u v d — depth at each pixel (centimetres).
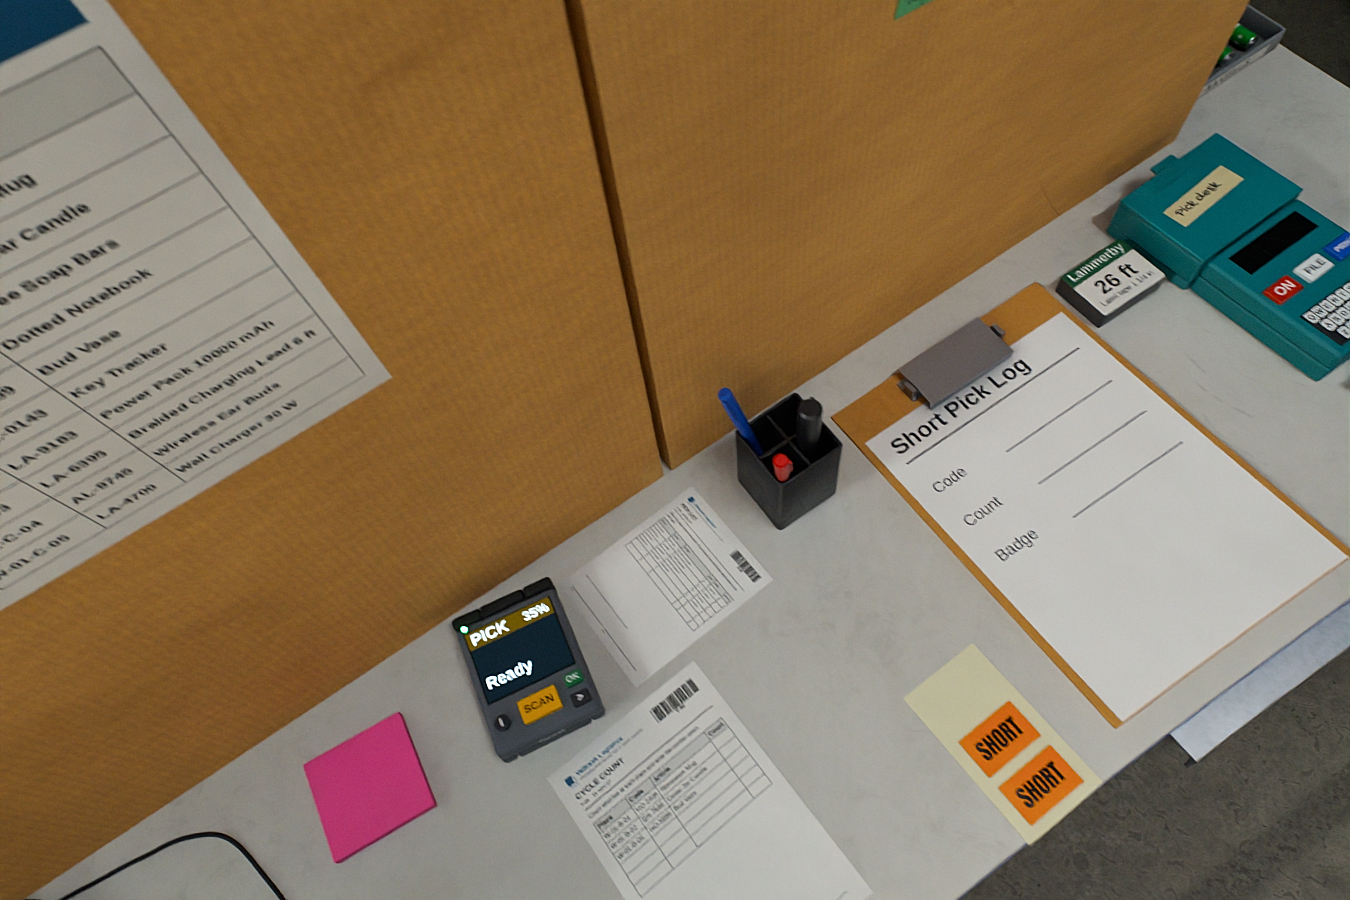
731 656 80.7
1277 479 83.6
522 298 58.4
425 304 54.1
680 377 76.6
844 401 90.1
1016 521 83.4
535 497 77.3
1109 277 90.8
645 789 76.7
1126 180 98.0
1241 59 100.2
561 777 77.7
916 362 89.7
